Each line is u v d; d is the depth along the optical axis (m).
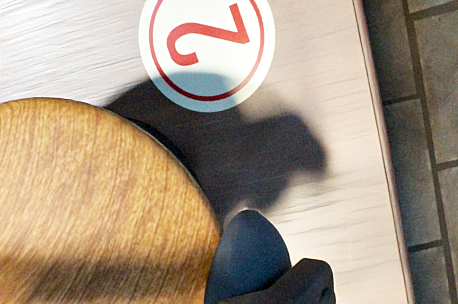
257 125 0.217
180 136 0.221
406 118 0.962
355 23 0.206
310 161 0.218
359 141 0.215
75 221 0.158
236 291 0.156
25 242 0.159
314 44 0.209
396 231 0.221
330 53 0.209
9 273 0.161
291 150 0.218
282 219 0.223
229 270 0.157
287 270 0.170
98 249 0.158
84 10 0.214
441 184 0.978
